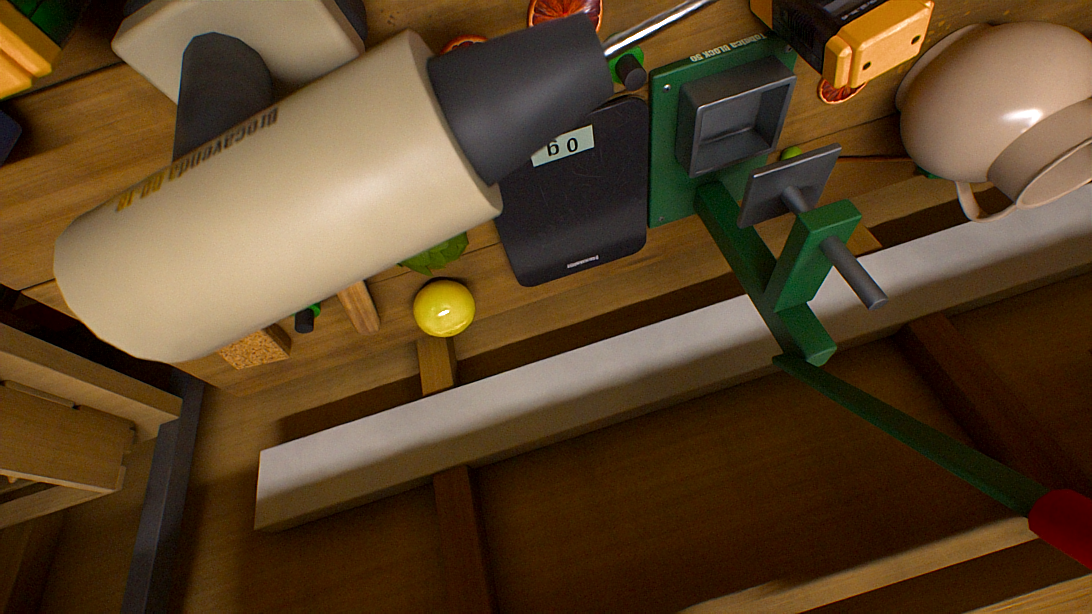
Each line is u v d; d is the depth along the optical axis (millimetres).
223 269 141
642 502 532
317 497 556
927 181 686
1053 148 384
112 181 361
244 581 565
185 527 614
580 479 557
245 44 241
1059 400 510
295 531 586
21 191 349
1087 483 436
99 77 304
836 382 351
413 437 574
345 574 549
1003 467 233
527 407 568
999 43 404
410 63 125
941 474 494
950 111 426
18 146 324
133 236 140
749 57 403
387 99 125
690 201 539
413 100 124
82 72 299
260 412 686
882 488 497
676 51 394
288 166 131
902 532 474
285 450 596
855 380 559
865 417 309
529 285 582
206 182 135
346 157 128
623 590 491
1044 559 317
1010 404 481
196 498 633
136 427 611
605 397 556
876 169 601
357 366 697
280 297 154
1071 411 502
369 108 126
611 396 556
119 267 141
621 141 435
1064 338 541
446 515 525
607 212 509
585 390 565
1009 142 409
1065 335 543
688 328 583
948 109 427
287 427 665
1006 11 448
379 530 568
